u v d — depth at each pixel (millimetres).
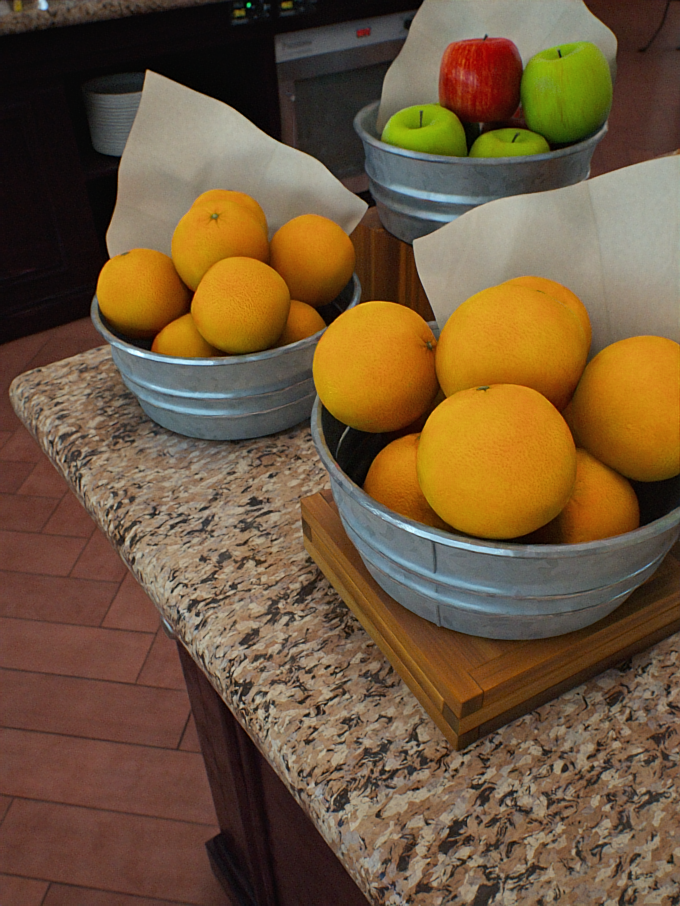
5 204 2457
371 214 790
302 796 440
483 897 379
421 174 666
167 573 551
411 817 410
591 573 391
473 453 350
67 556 1873
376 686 472
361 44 2912
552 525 396
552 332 393
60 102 2408
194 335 618
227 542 569
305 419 682
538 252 510
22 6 2252
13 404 748
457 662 430
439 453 359
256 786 885
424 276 518
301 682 476
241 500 604
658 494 471
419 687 455
